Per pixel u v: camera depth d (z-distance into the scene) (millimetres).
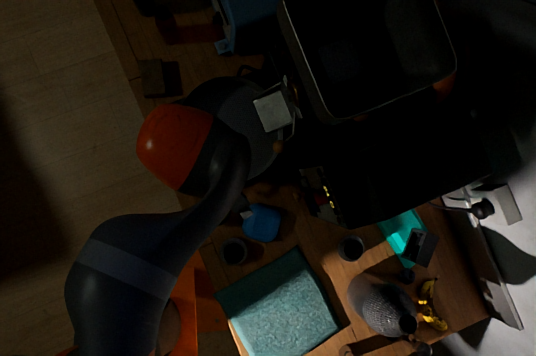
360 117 696
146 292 536
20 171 1875
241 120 1095
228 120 1091
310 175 934
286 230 1150
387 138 764
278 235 1147
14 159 1874
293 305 1141
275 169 1152
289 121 981
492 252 1087
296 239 1152
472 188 1057
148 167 613
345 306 1161
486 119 905
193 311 1280
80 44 1920
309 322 1144
